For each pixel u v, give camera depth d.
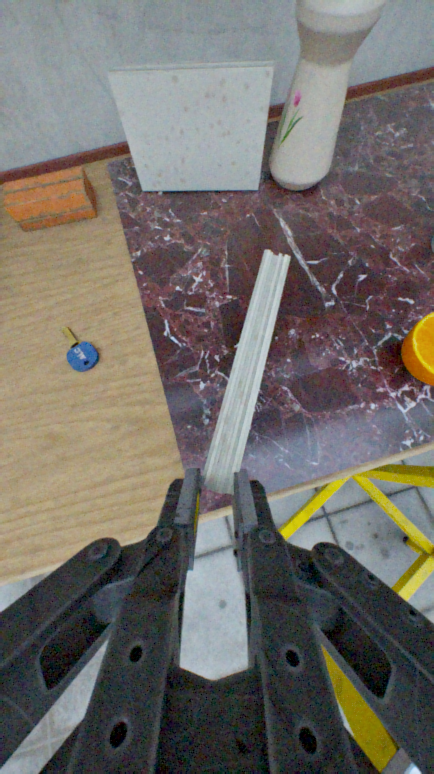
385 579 0.894
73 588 0.059
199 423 0.213
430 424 0.205
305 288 0.248
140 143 0.249
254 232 0.272
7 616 0.053
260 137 0.241
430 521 0.941
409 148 0.300
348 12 0.169
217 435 0.115
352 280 0.249
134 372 0.232
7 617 0.053
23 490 0.205
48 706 0.055
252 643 0.055
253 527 0.078
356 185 0.286
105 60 0.251
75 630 0.066
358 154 0.300
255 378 0.124
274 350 0.230
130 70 0.206
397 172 0.289
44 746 0.802
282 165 0.265
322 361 0.225
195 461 0.204
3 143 0.285
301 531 0.949
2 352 0.244
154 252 0.270
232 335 0.236
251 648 0.056
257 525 0.081
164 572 0.063
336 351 0.227
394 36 0.295
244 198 0.287
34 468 0.210
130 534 0.192
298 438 0.206
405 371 0.219
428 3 0.278
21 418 0.223
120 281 0.263
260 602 0.052
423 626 0.052
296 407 0.214
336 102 0.219
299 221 0.274
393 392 0.214
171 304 0.249
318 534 0.944
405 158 0.295
